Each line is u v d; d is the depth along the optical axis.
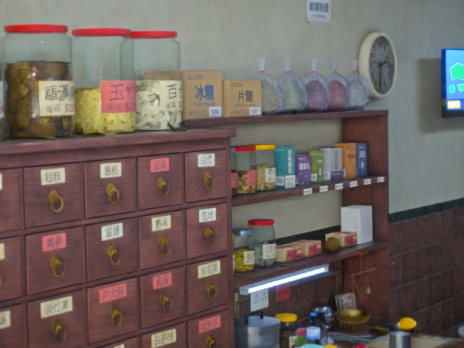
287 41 4.374
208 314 3.300
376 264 4.687
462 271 5.848
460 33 5.755
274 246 4.038
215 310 3.326
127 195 2.973
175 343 3.163
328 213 4.673
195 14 3.872
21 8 3.187
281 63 4.341
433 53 5.492
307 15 4.492
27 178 2.666
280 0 4.324
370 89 4.879
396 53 5.160
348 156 4.500
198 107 3.572
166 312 3.125
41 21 3.254
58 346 2.769
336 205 4.728
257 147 4.006
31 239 2.682
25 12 3.200
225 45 4.025
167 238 3.121
